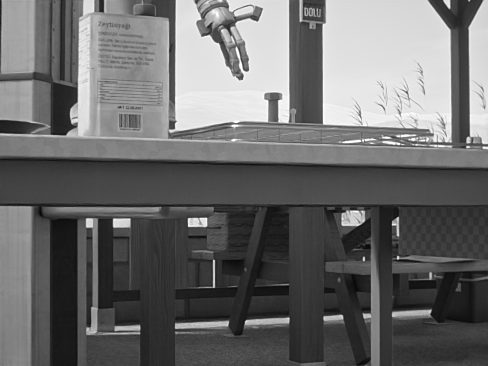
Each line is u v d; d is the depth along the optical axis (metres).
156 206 1.963
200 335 5.383
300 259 3.513
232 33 1.941
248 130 1.579
